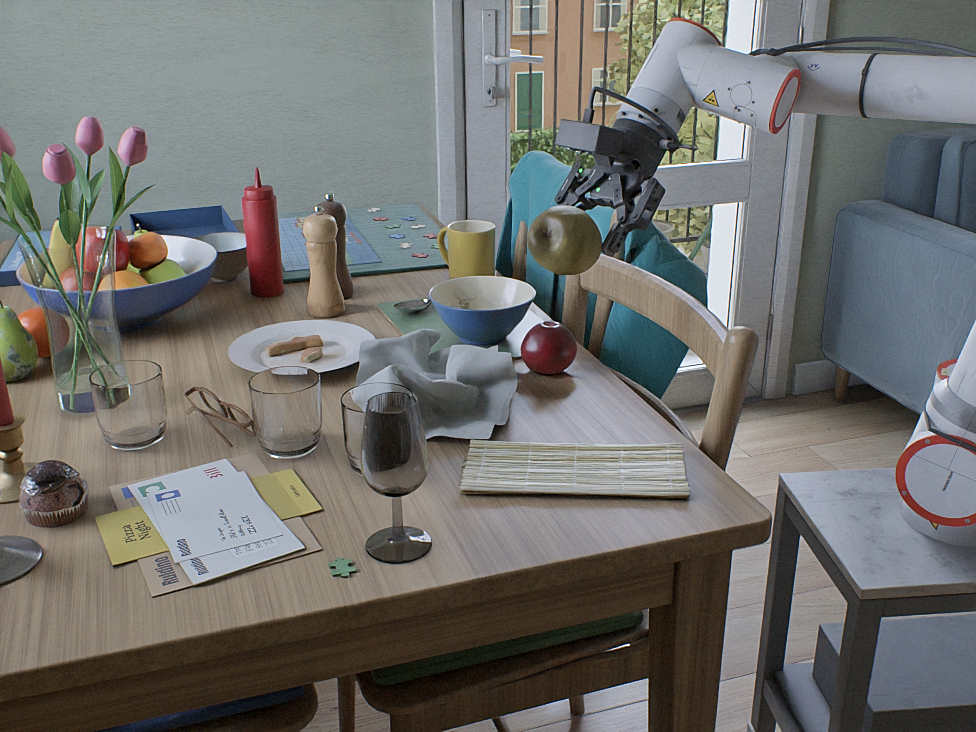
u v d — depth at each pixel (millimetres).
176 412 1299
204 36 2244
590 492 1091
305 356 1420
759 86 1228
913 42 1299
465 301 1553
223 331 1559
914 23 2803
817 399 3099
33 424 1270
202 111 2299
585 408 1301
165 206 2349
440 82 2430
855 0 2720
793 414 3006
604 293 1538
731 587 2224
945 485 1206
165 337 1538
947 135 2803
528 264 2081
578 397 1332
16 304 1679
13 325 1375
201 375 1406
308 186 2437
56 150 1107
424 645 1018
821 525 1401
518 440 1222
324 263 1581
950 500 1209
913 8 2785
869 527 1396
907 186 2815
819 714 1550
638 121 1266
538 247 1225
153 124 2276
